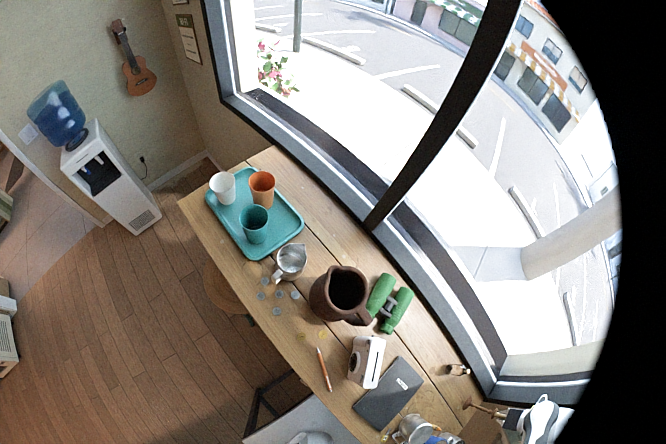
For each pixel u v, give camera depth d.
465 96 0.190
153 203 1.653
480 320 0.508
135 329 1.397
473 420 0.413
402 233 0.632
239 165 0.799
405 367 0.470
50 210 1.945
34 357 1.183
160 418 1.099
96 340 1.341
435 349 0.486
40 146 0.855
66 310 1.437
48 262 1.646
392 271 0.608
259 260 0.647
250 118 0.882
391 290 0.544
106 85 0.935
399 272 0.605
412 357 0.489
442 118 0.253
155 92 1.218
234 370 1.279
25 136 0.714
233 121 1.051
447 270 0.609
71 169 0.888
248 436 0.553
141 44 0.867
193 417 1.120
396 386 0.448
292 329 0.560
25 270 1.608
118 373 1.236
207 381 1.245
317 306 0.485
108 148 1.012
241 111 0.908
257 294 0.604
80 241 1.732
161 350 1.336
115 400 1.130
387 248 0.615
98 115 1.051
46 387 1.062
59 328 1.357
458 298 0.560
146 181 1.798
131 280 1.562
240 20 0.670
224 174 0.676
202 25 0.632
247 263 0.645
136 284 1.547
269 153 0.818
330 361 0.515
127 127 1.284
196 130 1.735
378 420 0.408
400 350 0.504
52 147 0.936
